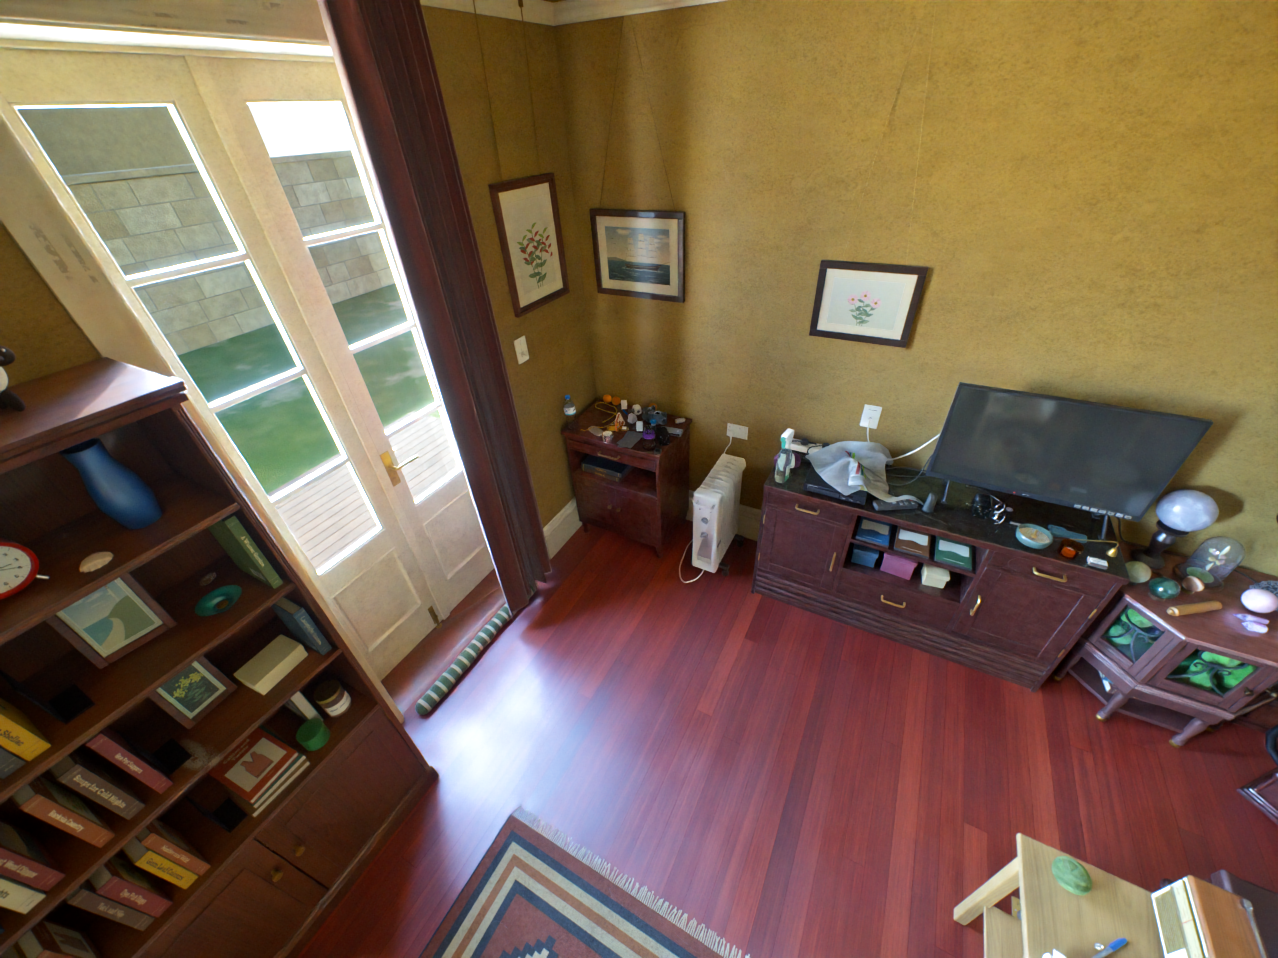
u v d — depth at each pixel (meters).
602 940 1.614
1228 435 1.741
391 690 2.357
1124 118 1.456
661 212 2.220
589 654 2.476
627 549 3.058
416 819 1.924
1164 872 1.692
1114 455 1.775
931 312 1.961
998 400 1.853
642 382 2.828
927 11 1.523
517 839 1.850
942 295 1.912
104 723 1.027
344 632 1.847
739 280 2.248
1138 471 1.768
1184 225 1.516
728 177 2.036
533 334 2.393
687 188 2.135
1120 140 1.483
